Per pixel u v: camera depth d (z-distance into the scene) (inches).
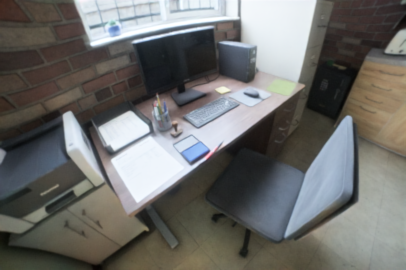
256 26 49.42
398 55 50.41
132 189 22.95
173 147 29.21
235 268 36.48
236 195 32.82
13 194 17.30
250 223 28.61
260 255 38.29
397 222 39.71
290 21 40.93
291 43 44.24
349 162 16.22
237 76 48.87
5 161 21.40
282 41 45.94
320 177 23.03
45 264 22.82
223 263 37.58
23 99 24.70
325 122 77.83
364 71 54.14
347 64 73.41
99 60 31.63
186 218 47.28
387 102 52.77
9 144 23.06
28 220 19.76
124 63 35.63
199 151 27.36
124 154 28.49
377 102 54.23
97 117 35.30
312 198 21.91
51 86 27.03
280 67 51.01
